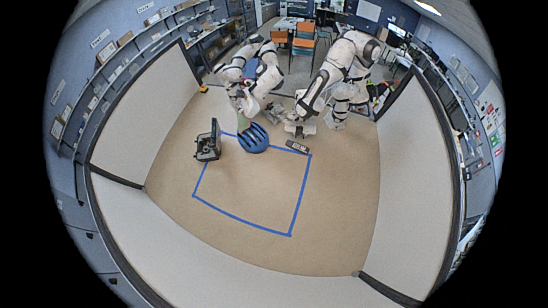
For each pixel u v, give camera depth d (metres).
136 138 0.656
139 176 0.677
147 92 0.697
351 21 3.634
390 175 0.607
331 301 0.160
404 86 0.577
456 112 1.349
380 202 0.602
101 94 0.704
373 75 2.588
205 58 2.475
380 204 0.592
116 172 0.447
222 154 0.884
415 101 0.477
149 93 0.718
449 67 1.411
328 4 4.398
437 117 0.278
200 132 0.991
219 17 2.941
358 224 0.568
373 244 0.442
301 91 0.670
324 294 0.222
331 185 0.736
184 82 1.071
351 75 0.590
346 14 3.392
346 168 0.785
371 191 0.673
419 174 0.358
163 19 1.424
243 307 0.128
